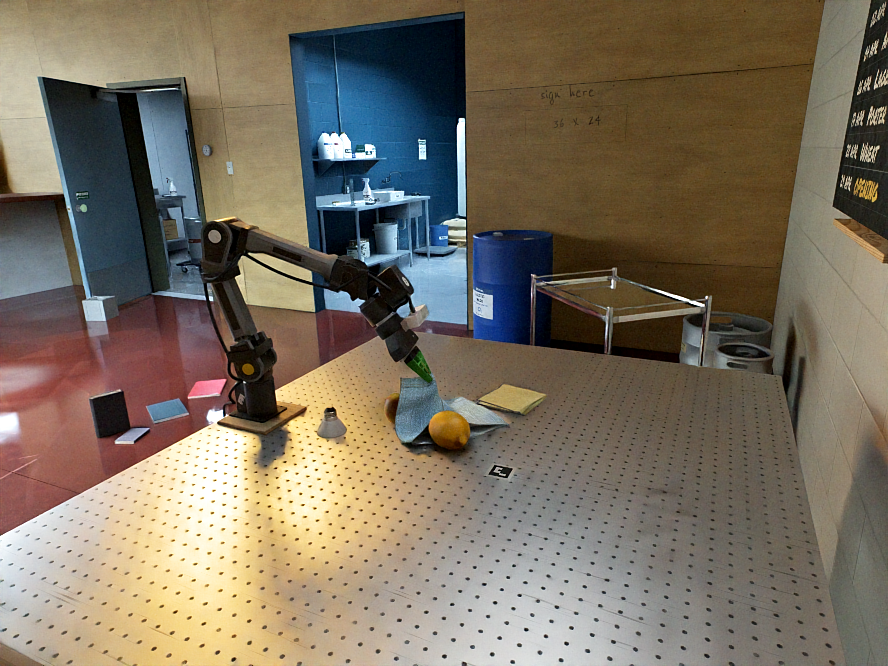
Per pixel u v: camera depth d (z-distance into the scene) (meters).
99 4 5.705
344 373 1.566
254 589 0.793
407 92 8.283
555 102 4.142
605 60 3.935
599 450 1.135
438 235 9.038
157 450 3.015
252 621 0.740
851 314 1.743
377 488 1.022
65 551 0.885
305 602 0.768
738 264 3.923
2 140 6.890
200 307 5.890
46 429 3.290
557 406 1.334
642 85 3.881
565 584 0.788
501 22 4.156
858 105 1.927
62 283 6.944
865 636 1.309
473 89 4.367
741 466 1.071
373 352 1.729
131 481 1.068
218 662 0.683
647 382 1.461
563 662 0.671
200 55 5.360
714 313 3.144
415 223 8.887
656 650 0.685
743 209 3.824
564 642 0.698
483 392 1.421
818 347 2.204
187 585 0.805
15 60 6.422
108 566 0.849
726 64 3.655
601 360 1.621
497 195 4.507
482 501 0.979
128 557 0.866
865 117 1.798
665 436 1.185
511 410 1.307
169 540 0.900
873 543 1.311
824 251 2.319
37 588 0.812
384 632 0.717
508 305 3.947
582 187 4.218
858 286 1.699
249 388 1.263
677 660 0.672
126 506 0.992
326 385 1.487
